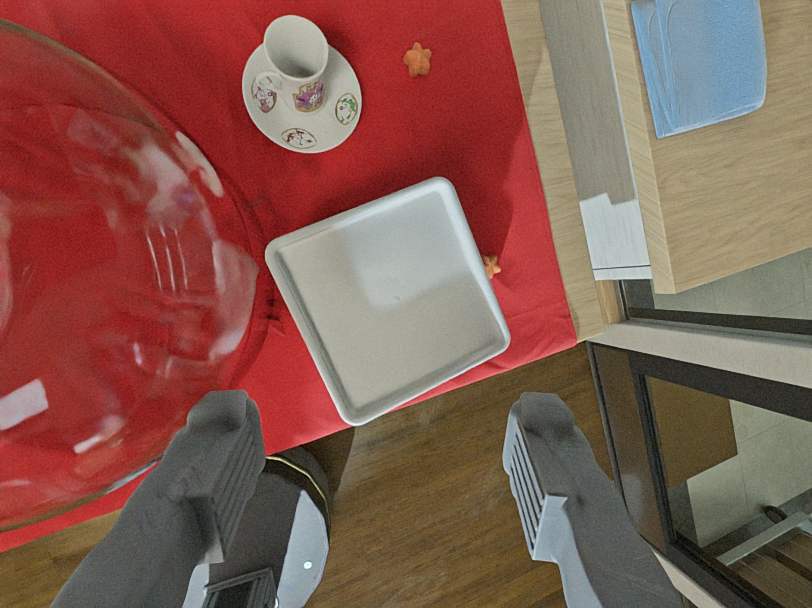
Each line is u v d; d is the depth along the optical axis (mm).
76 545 1075
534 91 367
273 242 226
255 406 114
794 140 455
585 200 527
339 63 310
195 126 296
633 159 428
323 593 1263
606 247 514
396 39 330
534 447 99
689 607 1682
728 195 435
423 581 1351
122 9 279
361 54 323
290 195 316
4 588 1038
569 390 1454
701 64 402
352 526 1273
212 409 102
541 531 89
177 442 100
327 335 249
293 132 307
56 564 1065
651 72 393
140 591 64
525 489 99
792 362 790
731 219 439
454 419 1341
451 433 1342
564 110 516
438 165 346
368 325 255
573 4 452
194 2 290
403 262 258
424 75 337
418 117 339
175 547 75
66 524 290
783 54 443
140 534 74
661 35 389
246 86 292
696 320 1093
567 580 80
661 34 389
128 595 63
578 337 397
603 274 537
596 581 68
